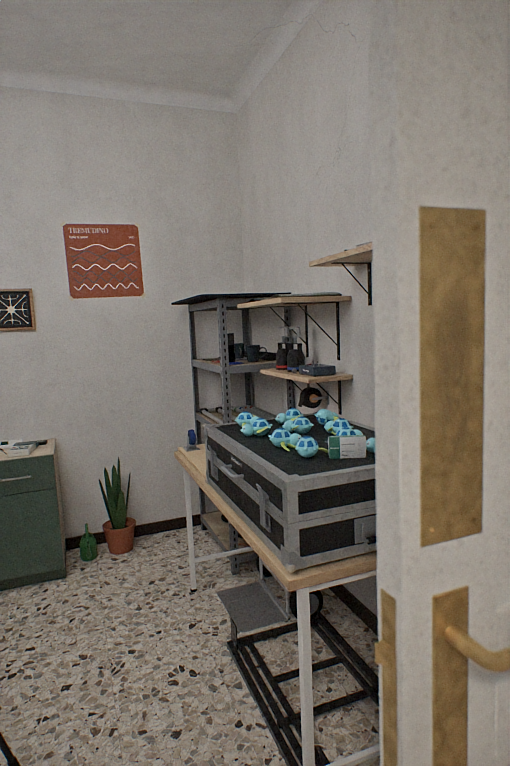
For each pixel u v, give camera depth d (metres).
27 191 2.855
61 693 1.883
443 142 0.418
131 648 2.130
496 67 0.430
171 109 3.096
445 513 0.456
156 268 3.158
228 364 2.587
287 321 2.684
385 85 0.410
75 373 3.045
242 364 2.640
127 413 3.181
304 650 1.254
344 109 2.059
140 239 3.105
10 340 2.899
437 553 0.460
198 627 2.258
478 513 0.471
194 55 2.663
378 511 0.473
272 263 2.897
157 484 3.297
